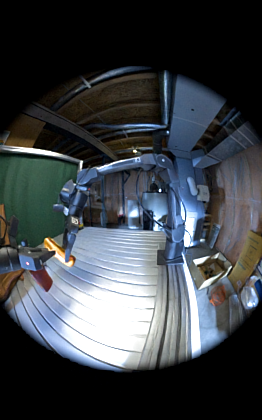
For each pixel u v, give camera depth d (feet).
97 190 13.993
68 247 0.749
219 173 3.839
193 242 6.202
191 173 5.195
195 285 2.593
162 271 1.043
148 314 0.462
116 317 0.439
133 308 0.588
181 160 5.146
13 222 0.171
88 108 1.051
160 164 0.901
